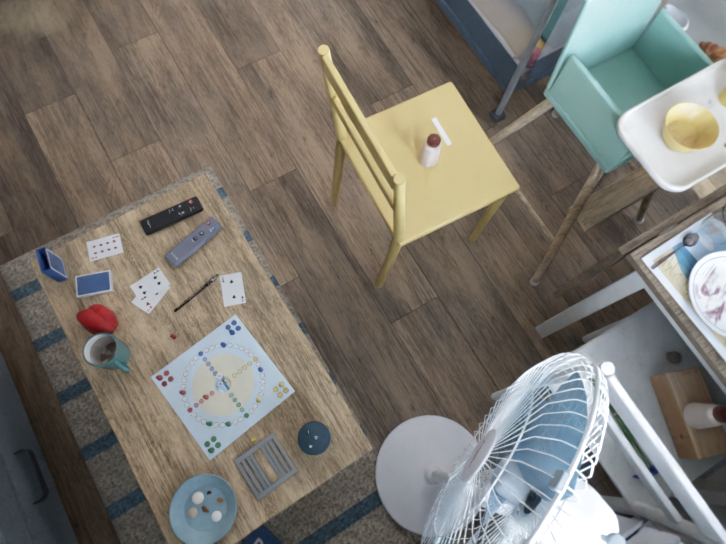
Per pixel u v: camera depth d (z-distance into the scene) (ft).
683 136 4.376
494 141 6.043
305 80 7.228
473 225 6.718
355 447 4.480
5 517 4.455
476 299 6.432
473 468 2.600
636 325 4.888
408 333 6.268
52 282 4.769
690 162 4.322
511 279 6.530
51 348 6.010
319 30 7.480
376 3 7.666
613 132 4.592
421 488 5.620
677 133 4.382
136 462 4.364
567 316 5.530
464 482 2.636
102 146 6.789
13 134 6.776
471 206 5.162
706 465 4.554
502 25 6.175
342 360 6.137
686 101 4.494
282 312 4.789
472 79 7.364
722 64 4.606
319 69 7.291
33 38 7.206
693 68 4.789
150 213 5.007
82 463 5.686
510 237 6.694
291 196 6.714
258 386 4.582
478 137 5.391
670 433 4.594
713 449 4.310
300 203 6.692
